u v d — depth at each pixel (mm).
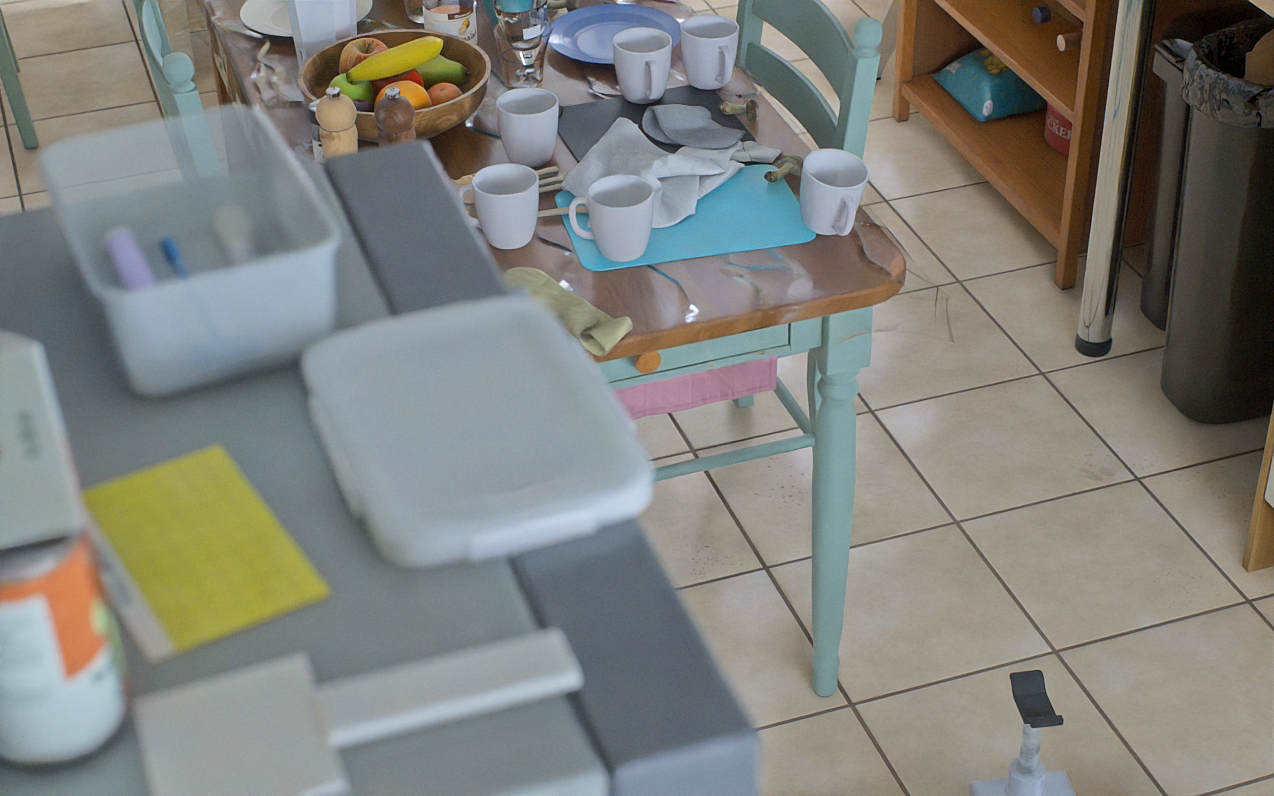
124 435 920
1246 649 3104
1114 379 3689
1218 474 3456
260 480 891
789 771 2916
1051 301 3902
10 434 764
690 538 3346
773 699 3036
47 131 4546
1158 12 3650
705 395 3070
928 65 4458
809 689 3052
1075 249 3884
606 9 3185
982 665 3087
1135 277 3966
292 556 847
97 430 924
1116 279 3660
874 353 3771
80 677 737
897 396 3659
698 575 3270
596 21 3169
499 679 775
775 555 3306
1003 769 2911
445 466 879
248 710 770
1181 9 3663
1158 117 3619
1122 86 3435
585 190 2730
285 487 887
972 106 4307
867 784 2893
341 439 891
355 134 2678
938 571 3266
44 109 4633
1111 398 3641
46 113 4617
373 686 773
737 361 2636
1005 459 3502
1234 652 3099
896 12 4587
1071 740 2955
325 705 765
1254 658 3088
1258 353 3481
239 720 766
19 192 4327
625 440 886
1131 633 3141
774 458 3517
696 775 760
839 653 3115
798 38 3091
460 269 1030
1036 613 3180
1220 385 3512
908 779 2899
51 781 747
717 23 2997
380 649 801
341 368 940
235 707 772
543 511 849
